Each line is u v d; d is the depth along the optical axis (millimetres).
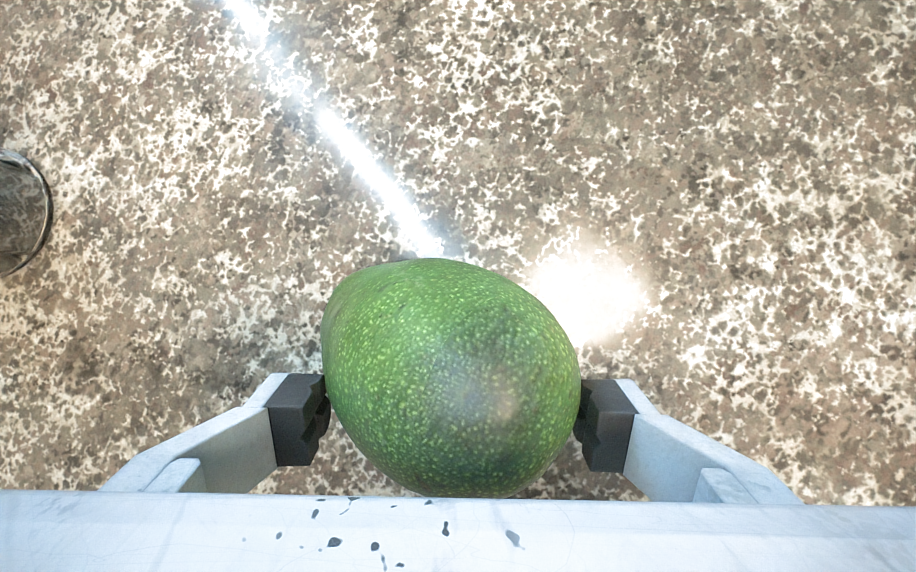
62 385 164
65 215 169
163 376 161
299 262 160
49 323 166
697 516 52
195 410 159
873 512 53
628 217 152
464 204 157
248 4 168
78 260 167
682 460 77
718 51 153
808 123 149
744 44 152
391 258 157
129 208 167
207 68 168
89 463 161
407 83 161
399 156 160
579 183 154
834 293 145
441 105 160
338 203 160
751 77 152
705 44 154
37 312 167
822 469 142
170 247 164
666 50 154
